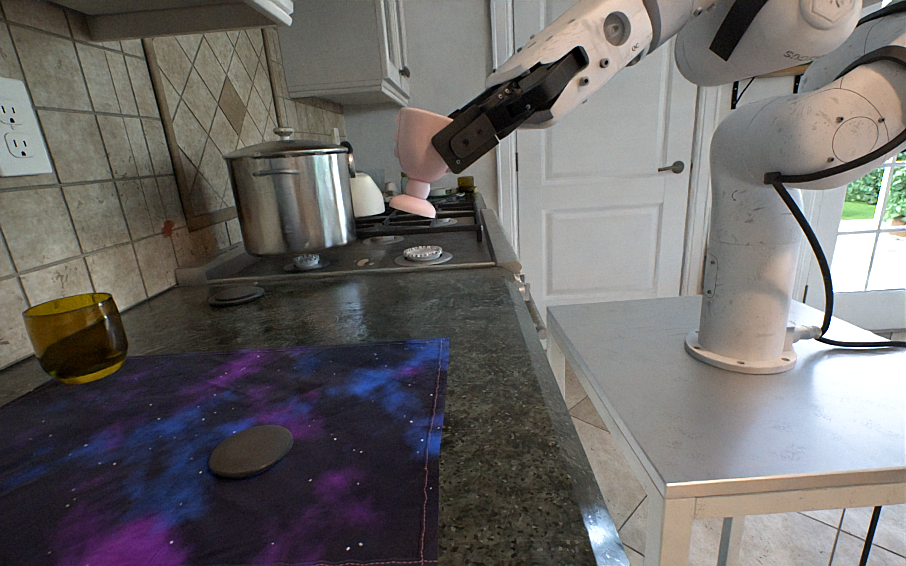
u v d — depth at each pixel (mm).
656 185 2234
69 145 645
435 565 243
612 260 2357
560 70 288
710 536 1296
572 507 277
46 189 607
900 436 416
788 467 388
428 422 372
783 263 511
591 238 2324
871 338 604
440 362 475
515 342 512
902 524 1290
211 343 573
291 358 510
